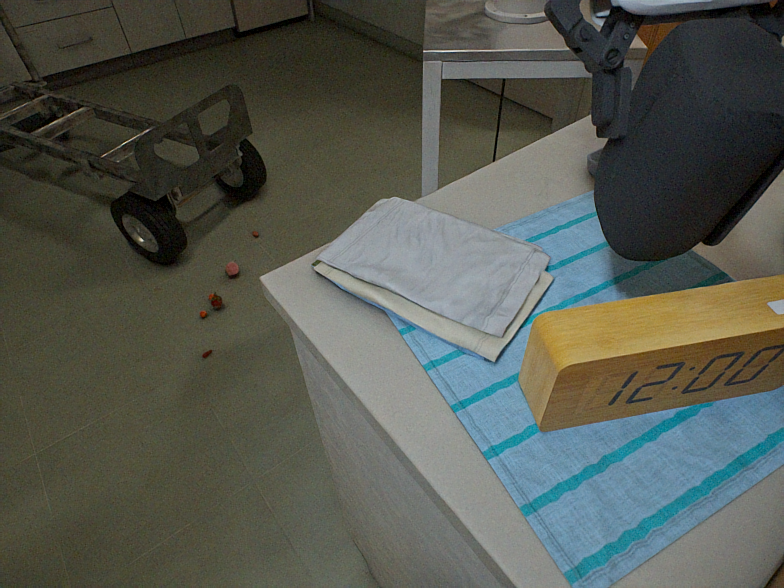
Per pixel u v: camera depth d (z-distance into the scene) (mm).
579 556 297
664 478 328
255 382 1353
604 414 349
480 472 336
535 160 602
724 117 237
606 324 314
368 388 386
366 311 441
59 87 2748
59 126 1872
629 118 299
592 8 308
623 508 315
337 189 1977
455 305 422
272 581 1014
